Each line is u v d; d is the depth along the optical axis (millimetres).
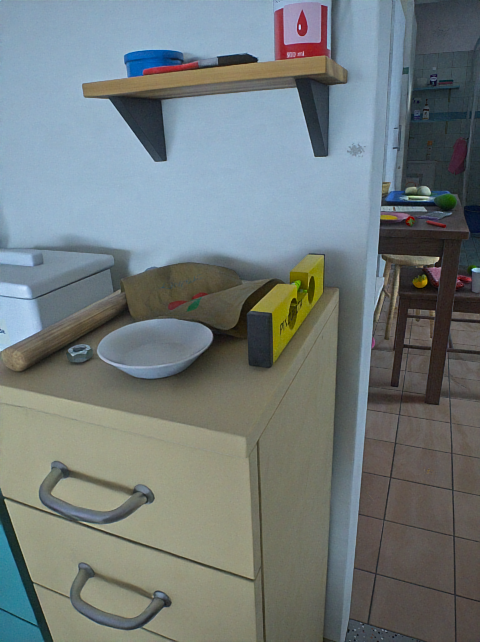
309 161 600
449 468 1572
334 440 749
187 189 681
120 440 387
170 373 402
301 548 571
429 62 4852
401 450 1676
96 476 419
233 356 444
